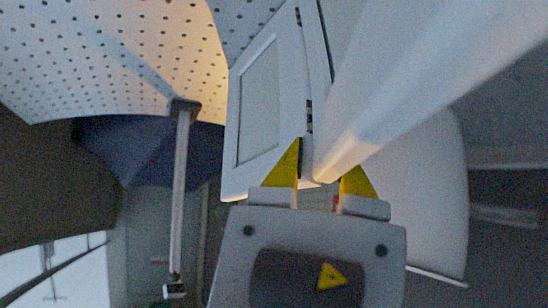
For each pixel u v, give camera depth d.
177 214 0.378
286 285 0.074
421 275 0.453
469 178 0.215
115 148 0.791
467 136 0.093
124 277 2.986
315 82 0.069
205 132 0.748
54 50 0.098
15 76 0.111
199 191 2.836
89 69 0.158
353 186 0.084
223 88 0.236
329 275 0.067
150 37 0.119
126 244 2.805
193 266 3.204
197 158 0.919
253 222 0.098
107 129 0.672
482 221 0.211
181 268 3.176
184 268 3.189
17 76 0.113
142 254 2.934
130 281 3.014
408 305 0.506
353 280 0.063
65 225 0.940
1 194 0.379
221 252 0.104
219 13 0.084
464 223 0.120
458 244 0.129
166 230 2.917
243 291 0.096
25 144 0.426
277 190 0.100
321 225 0.082
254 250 0.096
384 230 0.067
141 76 0.201
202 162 0.969
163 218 2.846
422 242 0.157
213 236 2.455
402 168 0.156
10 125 0.312
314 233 0.083
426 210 0.145
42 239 0.669
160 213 2.809
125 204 2.612
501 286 0.175
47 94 0.185
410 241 0.169
